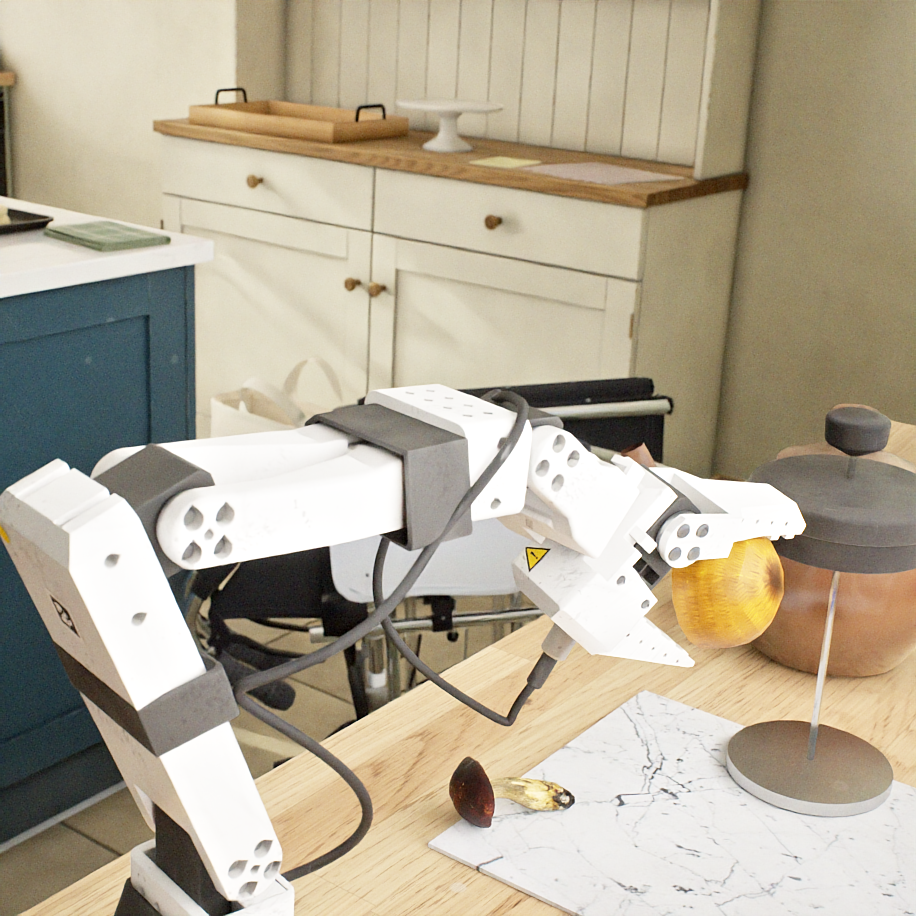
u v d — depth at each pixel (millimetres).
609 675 891
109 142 4477
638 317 3019
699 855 710
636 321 3013
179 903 461
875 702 875
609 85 3397
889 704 873
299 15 3897
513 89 3554
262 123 3503
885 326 3154
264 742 2577
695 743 813
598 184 2981
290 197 3485
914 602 864
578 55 3427
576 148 3487
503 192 3120
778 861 708
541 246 3094
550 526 515
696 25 3235
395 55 3740
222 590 2089
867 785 762
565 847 710
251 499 414
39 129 4657
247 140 3503
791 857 712
